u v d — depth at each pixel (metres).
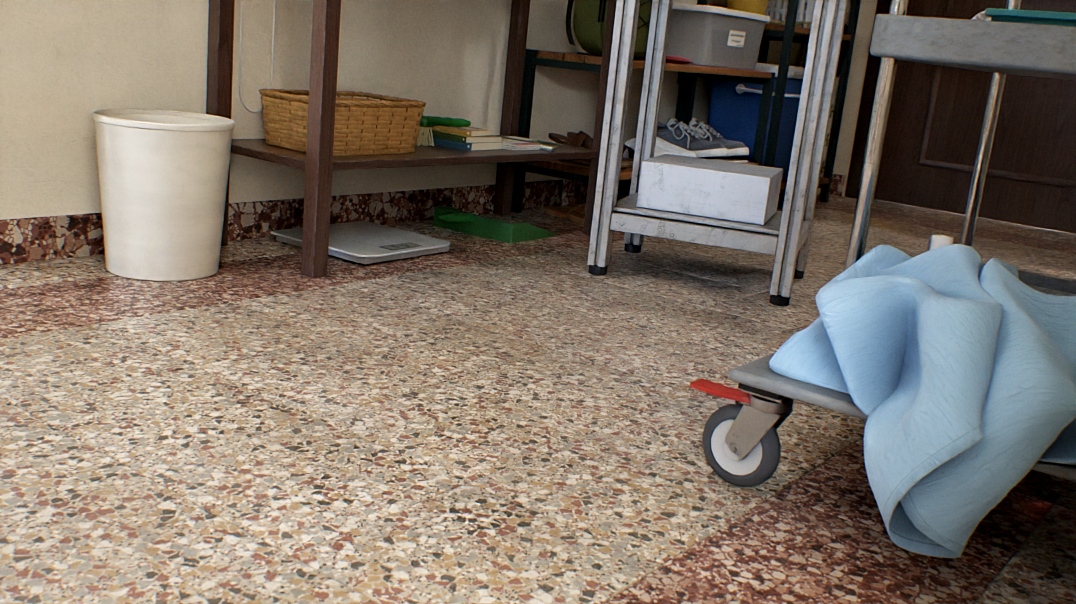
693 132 3.333
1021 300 1.054
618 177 2.259
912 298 1.071
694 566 1.031
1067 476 0.961
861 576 1.046
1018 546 1.152
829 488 1.257
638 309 2.027
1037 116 3.721
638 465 1.267
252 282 1.936
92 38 1.927
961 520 0.956
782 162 3.680
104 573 0.912
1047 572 1.095
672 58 3.009
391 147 2.210
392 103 2.167
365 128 2.130
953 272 1.082
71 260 1.962
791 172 2.114
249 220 2.291
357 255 2.145
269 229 2.339
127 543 0.966
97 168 1.991
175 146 1.813
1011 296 1.029
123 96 2.001
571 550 1.039
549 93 3.042
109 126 1.808
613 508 1.142
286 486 1.115
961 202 3.915
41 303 1.675
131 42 1.989
